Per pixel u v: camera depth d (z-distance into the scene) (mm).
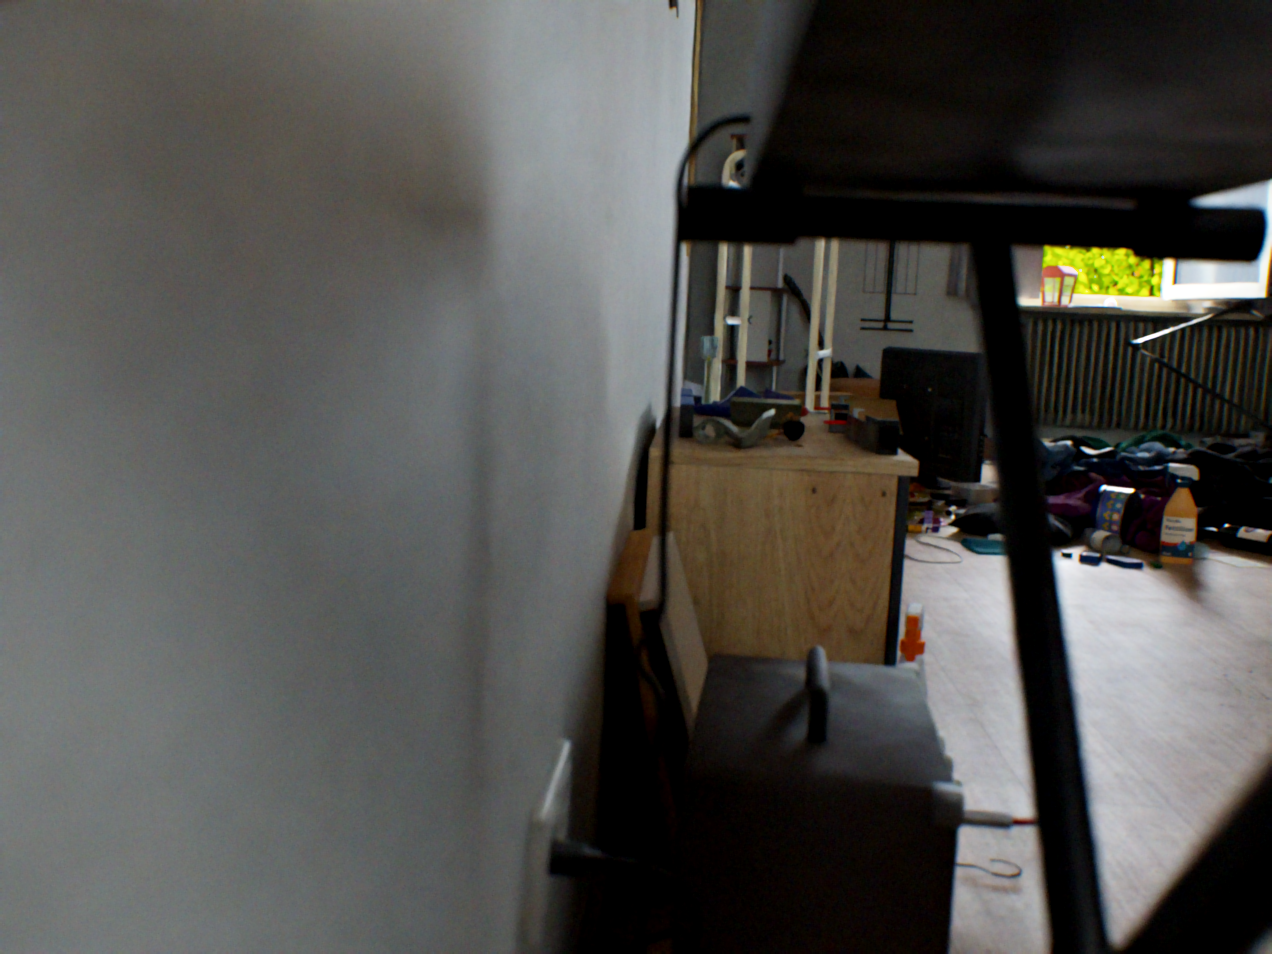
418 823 430
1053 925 486
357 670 340
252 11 240
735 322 4190
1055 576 571
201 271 222
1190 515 3588
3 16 157
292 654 284
